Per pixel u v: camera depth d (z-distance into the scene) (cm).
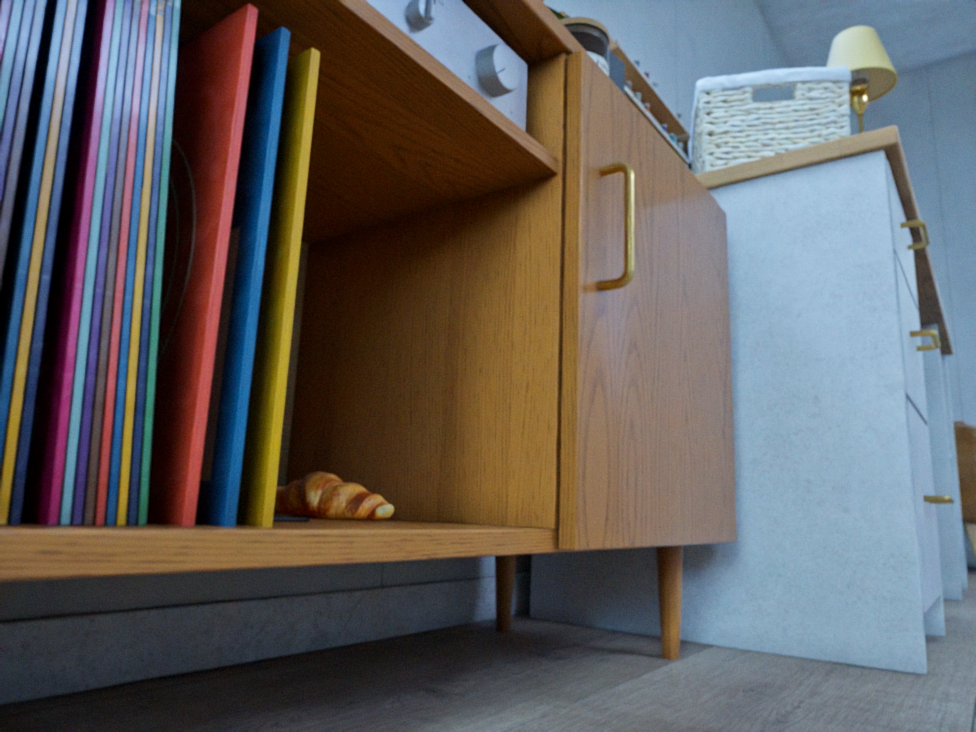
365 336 78.7
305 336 85.1
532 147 63.5
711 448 89.3
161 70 37.3
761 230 109.0
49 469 31.6
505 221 69.7
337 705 64.1
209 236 39.9
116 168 34.9
